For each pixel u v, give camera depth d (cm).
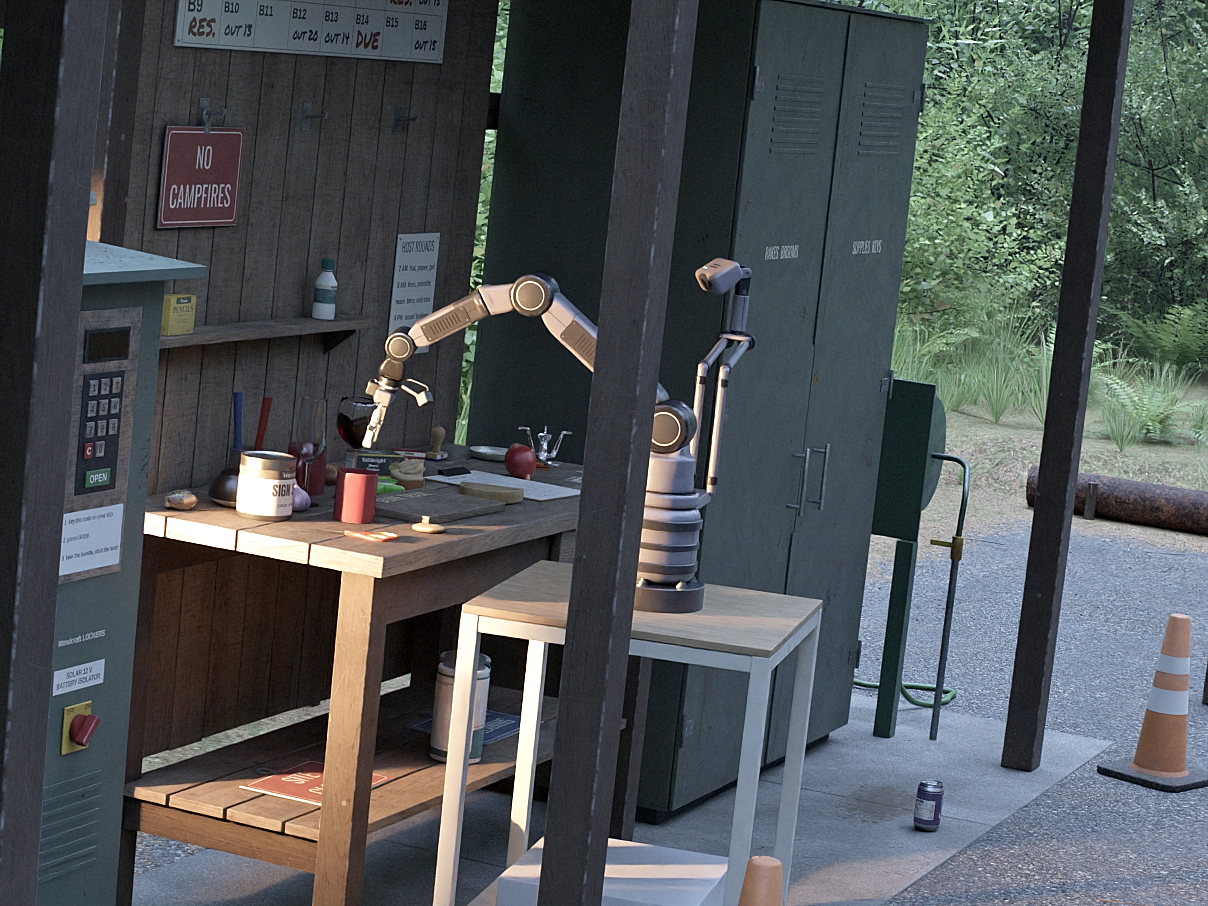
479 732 642.2
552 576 603.9
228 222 616.5
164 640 621.0
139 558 507.1
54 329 360.1
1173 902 706.8
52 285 358.2
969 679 947.2
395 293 691.6
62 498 367.3
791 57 722.1
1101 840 759.7
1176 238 1778.8
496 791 745.3
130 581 505.5
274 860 583.9
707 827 732.4
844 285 782.3
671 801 724.9
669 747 723.7
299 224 646.6
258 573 653.3
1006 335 1597.5
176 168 594.8
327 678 690.5
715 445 603.7
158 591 615.9
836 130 759.1
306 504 602.6
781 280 738.6
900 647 846.7
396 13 670.2
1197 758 865.9
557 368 726.8
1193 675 991.0
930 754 835.3
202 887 637.3
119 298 489.2
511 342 731.0
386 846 685.3
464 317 586.7
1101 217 805.2
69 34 353.1
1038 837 756.7
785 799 612.2
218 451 629.8
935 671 954.4
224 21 603.9
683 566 579.9
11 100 355.9
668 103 520.4
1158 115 1811.3
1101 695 943.0
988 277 1663.2
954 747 847.0
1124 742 877.8
